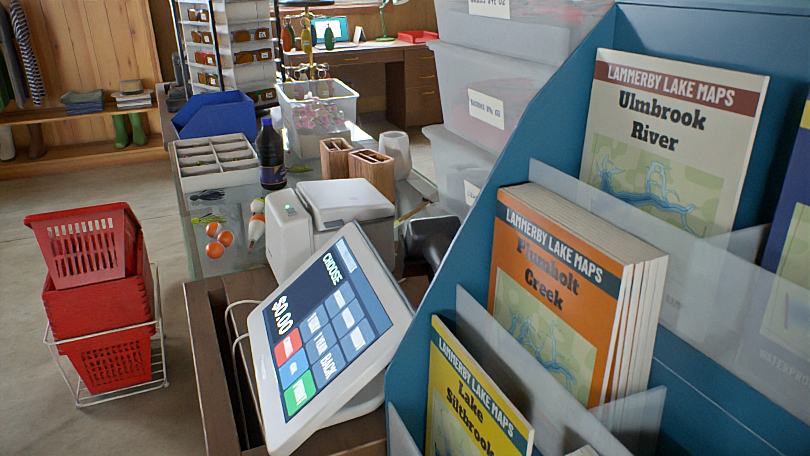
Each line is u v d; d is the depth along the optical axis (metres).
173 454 1.893
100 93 4.535
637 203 0.504
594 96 0.538
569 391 0.475
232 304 0.923
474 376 0.495
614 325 0.417
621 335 0.424
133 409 2.091
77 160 4.552
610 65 0.515
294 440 0.609
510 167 0.552
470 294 0.588
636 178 0.502
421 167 4.459
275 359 0.726
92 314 1.963
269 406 0.669
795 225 0.383
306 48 1.775
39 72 4.589
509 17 0.668
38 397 2.163
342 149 1.335
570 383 0.472
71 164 4.546
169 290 2.856
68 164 4.539
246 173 1.423
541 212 0.488
